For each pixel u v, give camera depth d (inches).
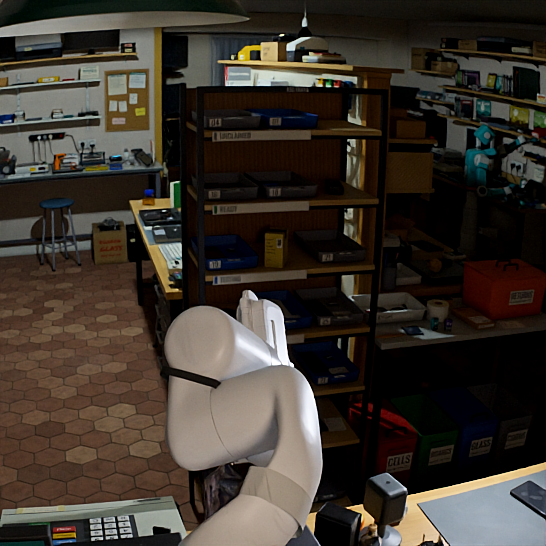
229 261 86.43
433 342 96.31
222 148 94.27
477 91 211.93
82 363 165.47
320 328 93.46
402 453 102.93
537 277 105.50
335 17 263.70
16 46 214.87
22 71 228.79
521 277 100.96
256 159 95.96
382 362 95.37
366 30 268.55
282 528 20.78
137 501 47.03
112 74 237.16
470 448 106.30
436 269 114.66
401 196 107.23
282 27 260.75
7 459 124.50
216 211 82.88
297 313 98.17
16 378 156.96
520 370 161.45
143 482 119.70
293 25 261.43
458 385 123.77
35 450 128.14
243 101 92.52
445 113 253.75
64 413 142.27
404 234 137.93
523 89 188.79
